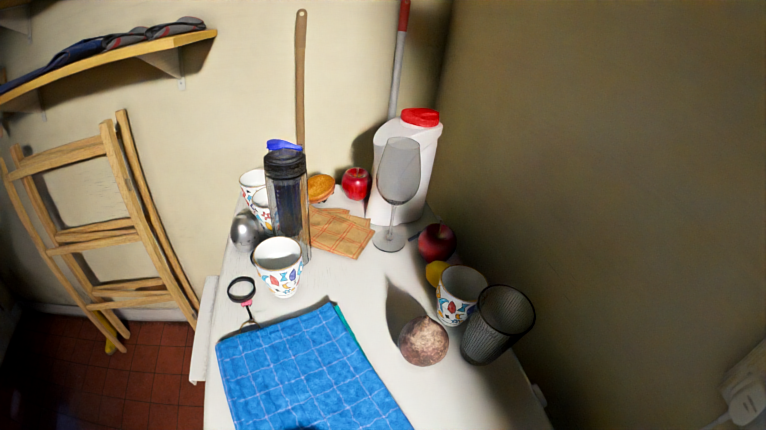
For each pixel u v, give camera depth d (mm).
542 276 491
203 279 1081
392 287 524
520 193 545
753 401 74
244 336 383
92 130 596
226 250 543
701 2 137
